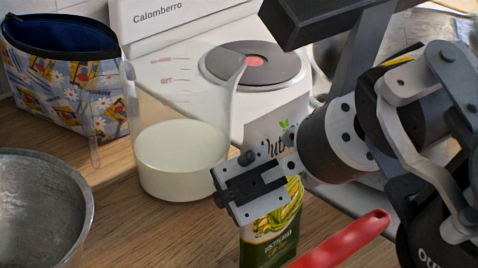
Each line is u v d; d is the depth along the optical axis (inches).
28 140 30.63
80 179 22.19
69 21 31.71
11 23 31.88
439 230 12.77
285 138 17.67
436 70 12.71
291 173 17.04
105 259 24.25
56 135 31.06
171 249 24.84
